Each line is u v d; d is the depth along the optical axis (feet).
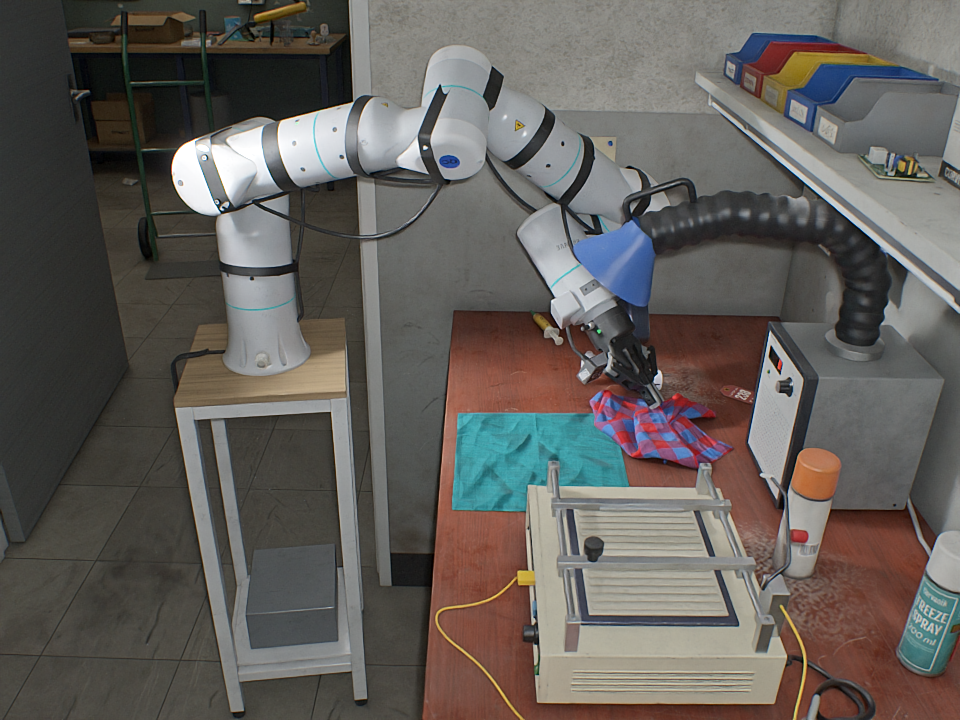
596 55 5.115
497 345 5.415
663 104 5.250
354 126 3.912
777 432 3.942
